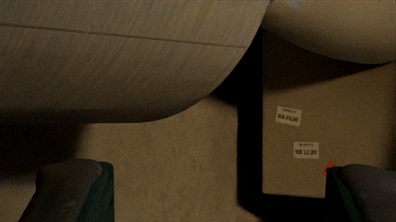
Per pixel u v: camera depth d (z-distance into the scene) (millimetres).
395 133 616
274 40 677
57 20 296
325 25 523
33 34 293
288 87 670
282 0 491
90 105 354
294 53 666
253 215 752
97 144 607
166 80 364
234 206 731
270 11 494
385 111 621
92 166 160
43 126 568
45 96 328
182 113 677
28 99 324
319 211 837
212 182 707
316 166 656
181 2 336
